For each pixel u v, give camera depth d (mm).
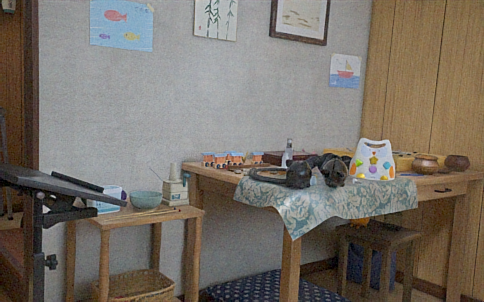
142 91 2156
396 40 2942
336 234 3148
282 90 2689
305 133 2849
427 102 2796
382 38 3018
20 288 2311
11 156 4062
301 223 1680
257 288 2356
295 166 1759
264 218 2727
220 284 2417
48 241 1983
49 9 1876
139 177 2200
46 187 1157
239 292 2309
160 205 2028
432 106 2773
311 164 2324
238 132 2529
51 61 1902
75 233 1993
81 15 1953
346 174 1813
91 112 2024
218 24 2356
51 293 2019
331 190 1794
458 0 2648
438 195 2371
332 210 1696
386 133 3011
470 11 2599
